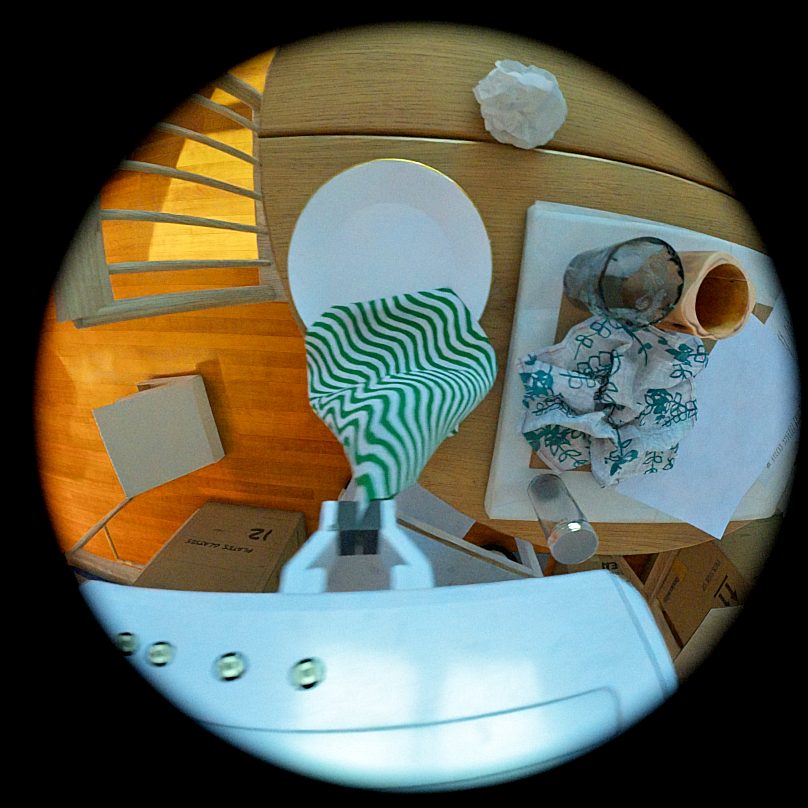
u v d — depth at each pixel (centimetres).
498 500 44.7
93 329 117.8
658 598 93.4
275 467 136.1
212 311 114.3
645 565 147.6
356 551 14.0
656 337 34.8
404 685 8.1
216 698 7.1
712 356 36.1
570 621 9.9
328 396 31.0
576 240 33.1
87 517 154.8
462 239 32.4
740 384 37.0
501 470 43.1
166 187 99.3
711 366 36.5
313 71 29.8
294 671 8.0
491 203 34.2
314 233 32.6
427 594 10.4
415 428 21.2
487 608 10.1
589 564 138.3
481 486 46.6
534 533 49.2
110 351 120.9
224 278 110.1
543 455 41.2
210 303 50.4
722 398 37.8
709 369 36.7
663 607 90.3
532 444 41.0
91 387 127.0
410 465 19.9
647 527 48.3
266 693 7.5
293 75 29.9
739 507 44.1
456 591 10.6
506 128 28.6
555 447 40.4
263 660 8.1
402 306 34.2
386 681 8.1
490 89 26.7
